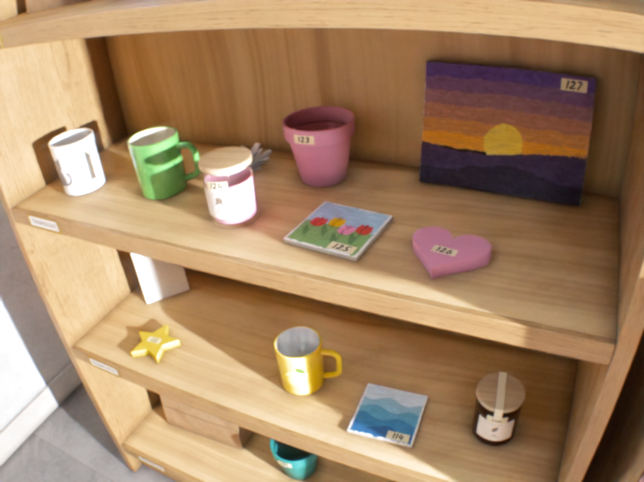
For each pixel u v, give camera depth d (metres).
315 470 1.181
